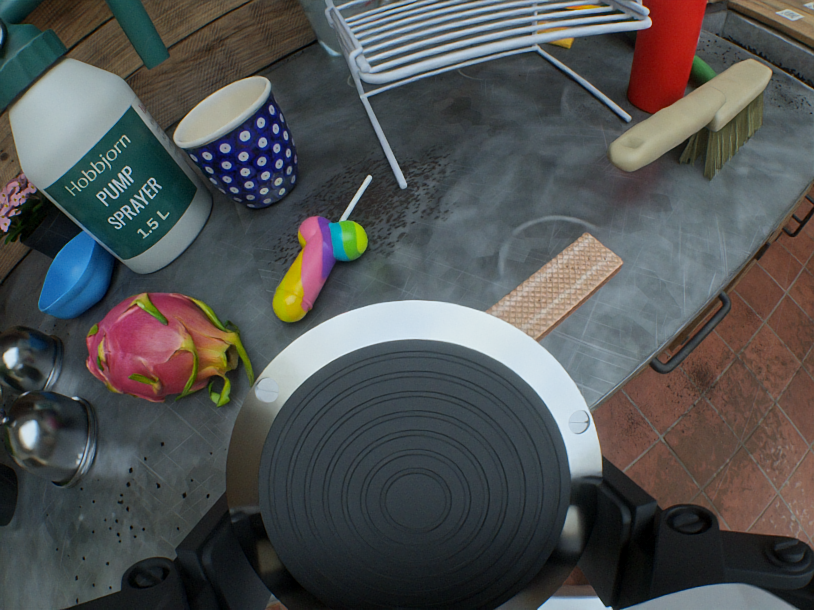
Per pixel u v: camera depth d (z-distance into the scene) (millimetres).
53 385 283
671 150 256
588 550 75
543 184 263
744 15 383
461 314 77
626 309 204
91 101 191
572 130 288
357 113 366
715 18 393
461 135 310
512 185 269
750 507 735
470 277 238
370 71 216
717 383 932
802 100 260
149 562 55
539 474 73
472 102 334
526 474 73
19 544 204
